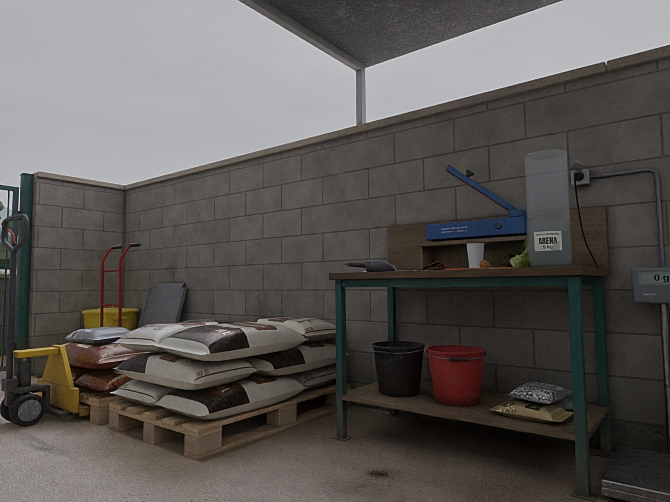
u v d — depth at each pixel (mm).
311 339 2913
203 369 2300
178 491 1834
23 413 2685
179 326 2650
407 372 2388
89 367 2877
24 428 2670
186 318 4265
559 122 2423
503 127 2598
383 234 3036
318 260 3356
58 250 4470
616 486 1685
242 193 3886
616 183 2255
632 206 2210
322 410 2907
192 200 4298
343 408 2438
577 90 2379
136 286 4803
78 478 1967
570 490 1809
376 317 3037
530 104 2516
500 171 2596
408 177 2945
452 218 2754
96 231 4761
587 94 2350
